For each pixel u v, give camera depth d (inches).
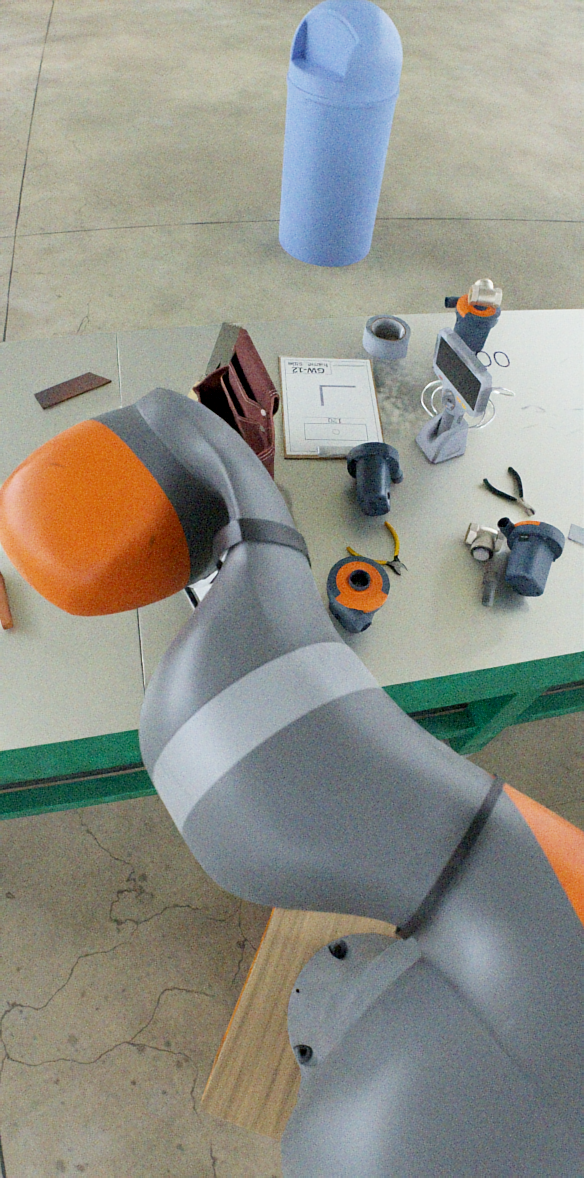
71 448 15.28
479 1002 9.99
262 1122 33.23
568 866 11.13
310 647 13.25
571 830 11.92
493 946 10.52
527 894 10.78
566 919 10.49
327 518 50.14
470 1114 8.76
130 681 41.74
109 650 42.67
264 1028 35.78
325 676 12.81
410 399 57.90
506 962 10.27
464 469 54.27
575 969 9.95
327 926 39.05
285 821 11.49
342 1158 8.98
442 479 53.44
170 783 12.66
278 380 57.35
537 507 52.99
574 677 52.67
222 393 48.64
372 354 60.29
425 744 12.63
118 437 15.62
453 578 48.52
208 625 13.18
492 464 54.91
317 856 11.42
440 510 51.74
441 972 10.92
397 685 44.44
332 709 12.29
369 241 120.31
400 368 59.89
